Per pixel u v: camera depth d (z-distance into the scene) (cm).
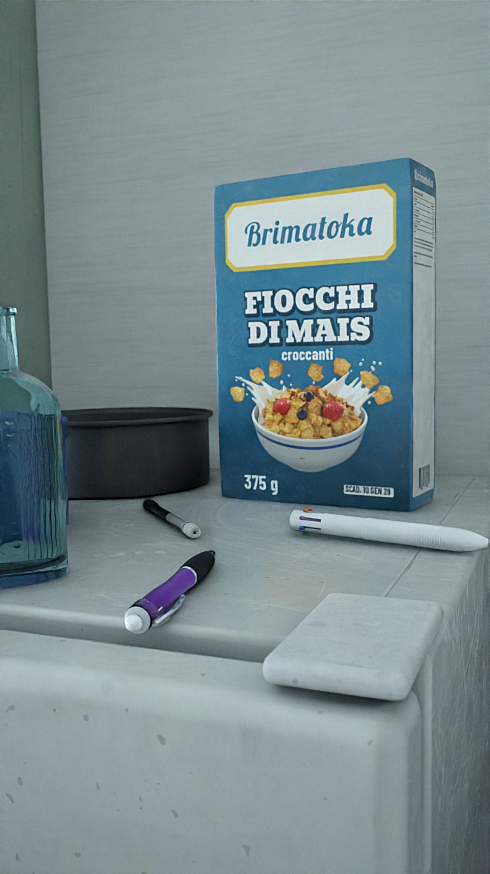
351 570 50.5
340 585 47.3
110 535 61.8
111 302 104.6
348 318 69.0
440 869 40.4
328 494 71.7
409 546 56.4
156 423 77.6
